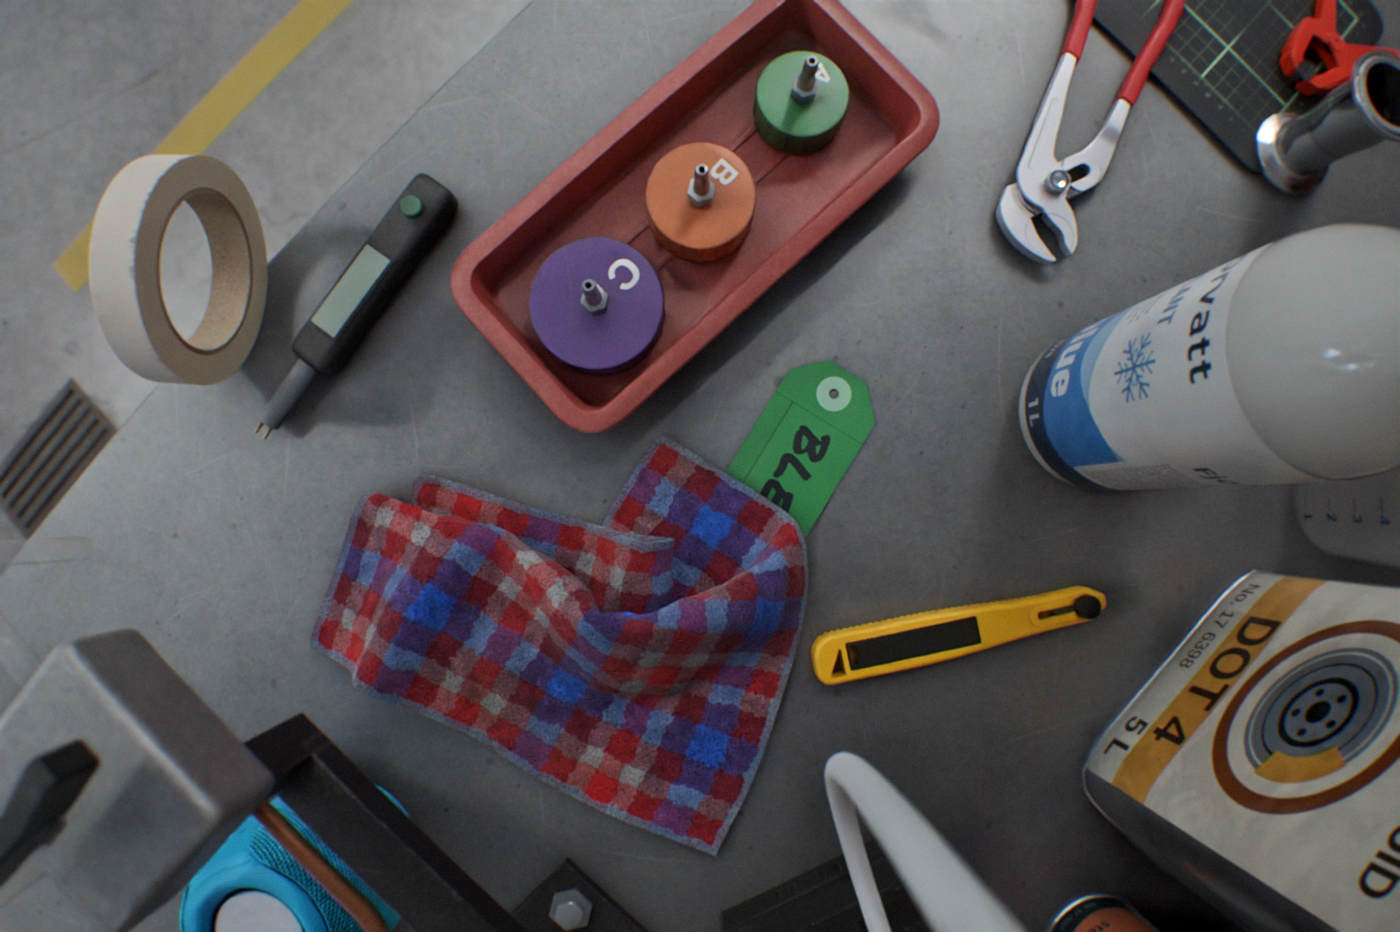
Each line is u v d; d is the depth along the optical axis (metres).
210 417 0.424
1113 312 0.427
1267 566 0.421
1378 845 0.231
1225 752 0.328
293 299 0.427
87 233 1.342
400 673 0.392
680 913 0.414
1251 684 0.346
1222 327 0.247
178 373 0.355
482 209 0.429
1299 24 0.420
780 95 0.405
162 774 0.170
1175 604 0.420
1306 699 0.310
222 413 0.424
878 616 0.420
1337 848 0.245
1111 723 0.414
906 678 0.419
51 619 0.420
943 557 0.421
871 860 0.383
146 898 0.170
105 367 1.332
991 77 0.432
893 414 0.424
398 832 0.246
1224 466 0.275
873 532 0.422
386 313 0.427
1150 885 0.414
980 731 0.418
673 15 0.433
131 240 0.315
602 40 0.433
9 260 1.340
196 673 0.419
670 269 0.425
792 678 0.419
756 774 0.417
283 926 0.311
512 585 0.401
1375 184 0.430
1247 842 0.283
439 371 0.425
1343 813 0.253
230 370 0.399
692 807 0.412
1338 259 0.213
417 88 1.351
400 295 0.427
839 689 0.418
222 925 0.311
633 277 0.401
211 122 1.349
